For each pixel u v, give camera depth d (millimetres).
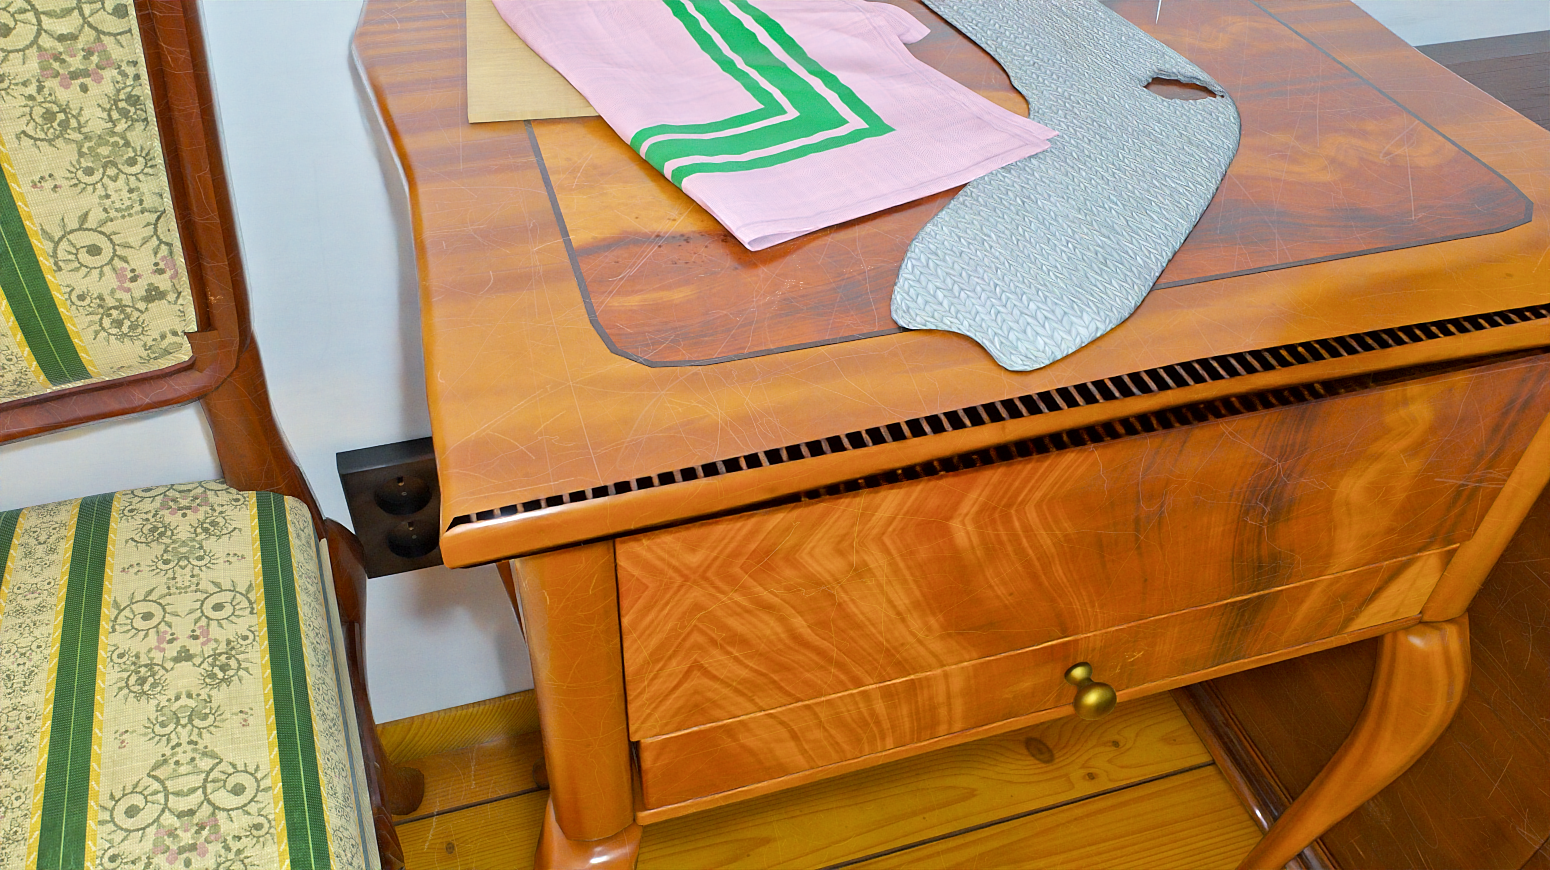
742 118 534
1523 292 462
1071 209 486
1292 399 440
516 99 539
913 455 399
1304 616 587
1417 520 559
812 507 428
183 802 570
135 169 617
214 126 625
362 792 654
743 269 455
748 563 438
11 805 561
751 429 390
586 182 497
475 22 595
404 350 845
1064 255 462
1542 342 461
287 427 857
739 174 496
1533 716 747
